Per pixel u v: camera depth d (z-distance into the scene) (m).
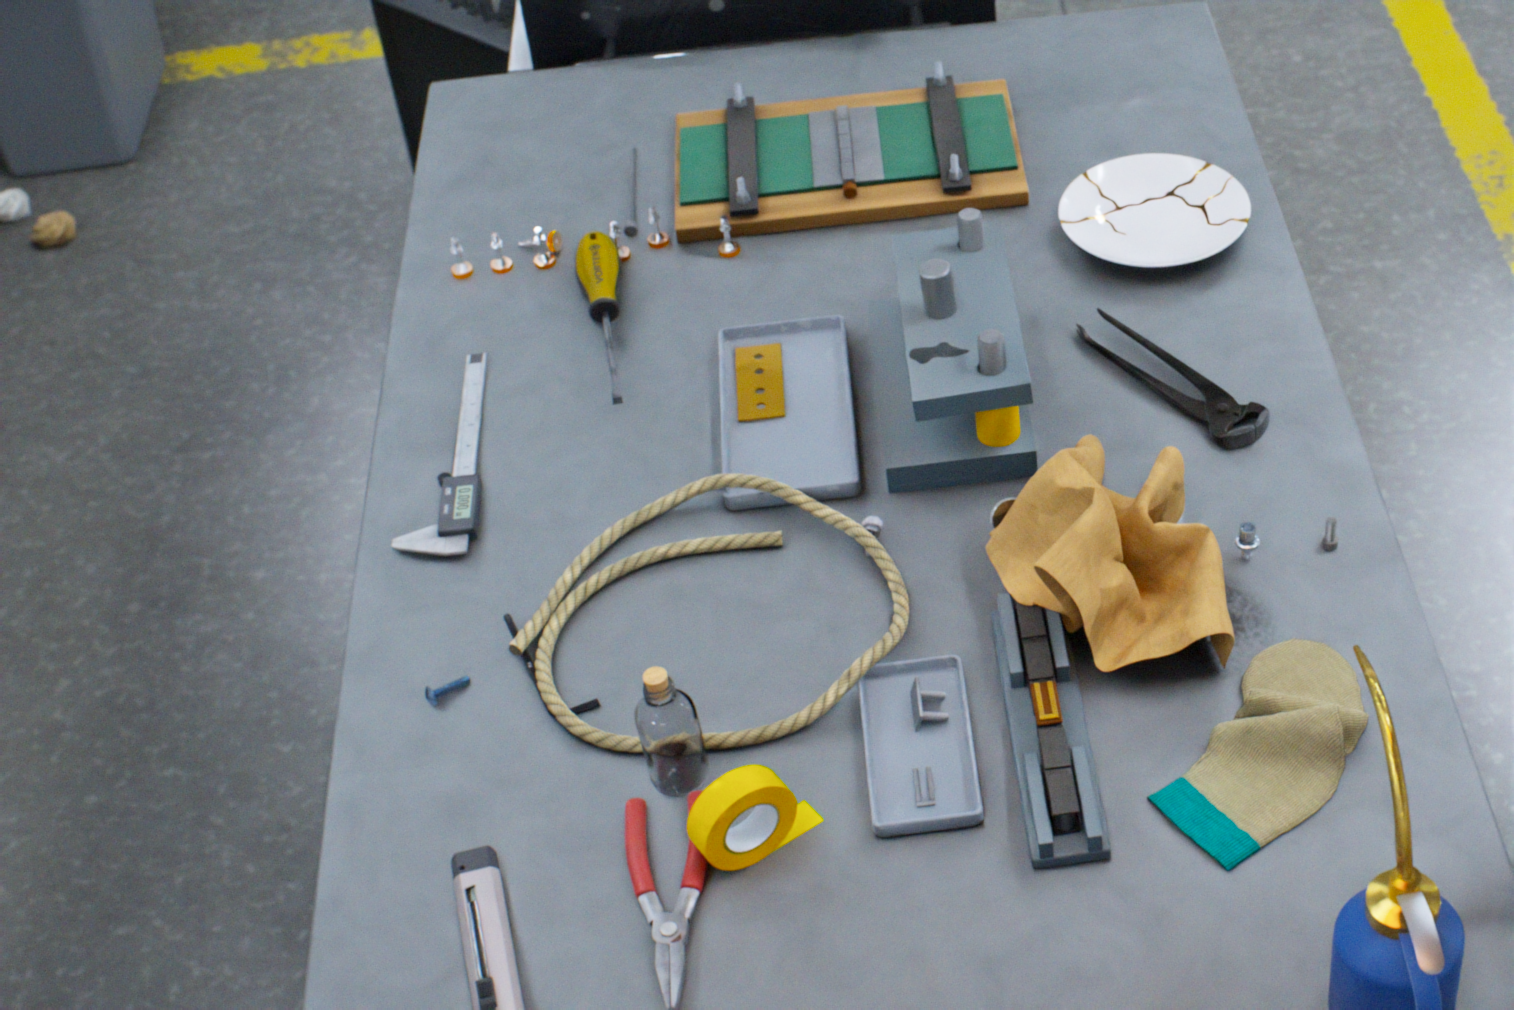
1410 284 3.292
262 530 2.879
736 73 2.091
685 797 1.427
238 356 3.159
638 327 1.799
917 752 1.455
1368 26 3.847
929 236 1.746
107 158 3.523
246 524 2.888
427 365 1.761
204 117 3.647
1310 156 3.544
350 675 1.503
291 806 2.522
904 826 1.398
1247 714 1.468
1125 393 1.738
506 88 2.075
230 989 2.320
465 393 1.728
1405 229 3.396
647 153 1.990
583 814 1.414
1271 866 1.389
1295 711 1.442
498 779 1.435
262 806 2.520
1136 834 1.408
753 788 1.351
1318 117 3.630
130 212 3.436
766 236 1.894
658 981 1.316
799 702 1.492
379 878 1.370
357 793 1.423
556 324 1.802
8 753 2.569
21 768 2.551
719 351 1.752
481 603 1.559
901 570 1.589
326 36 3.842
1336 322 3.224
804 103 2.023
